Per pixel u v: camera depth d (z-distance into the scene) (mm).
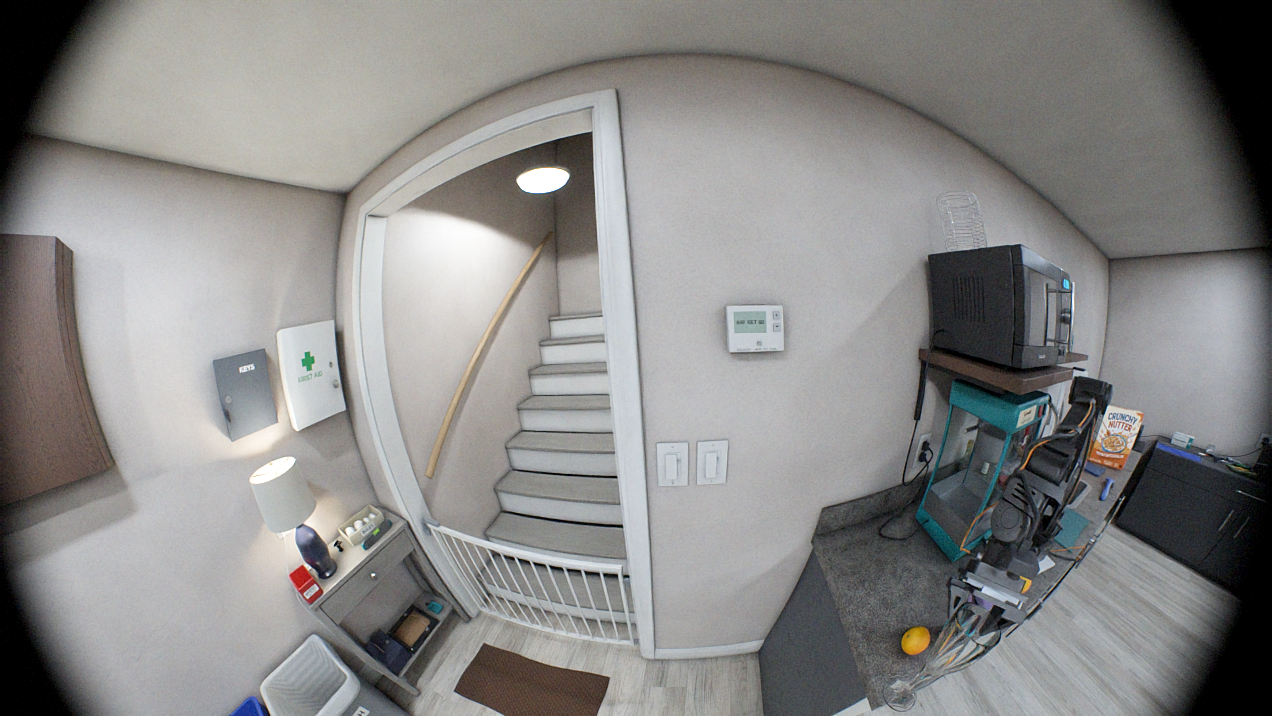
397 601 820
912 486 586
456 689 533
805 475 654
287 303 509
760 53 385
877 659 182
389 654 456
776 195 537
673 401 666
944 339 431
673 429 678
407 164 634
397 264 969
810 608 558
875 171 449
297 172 326
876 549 496
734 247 581
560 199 2785
